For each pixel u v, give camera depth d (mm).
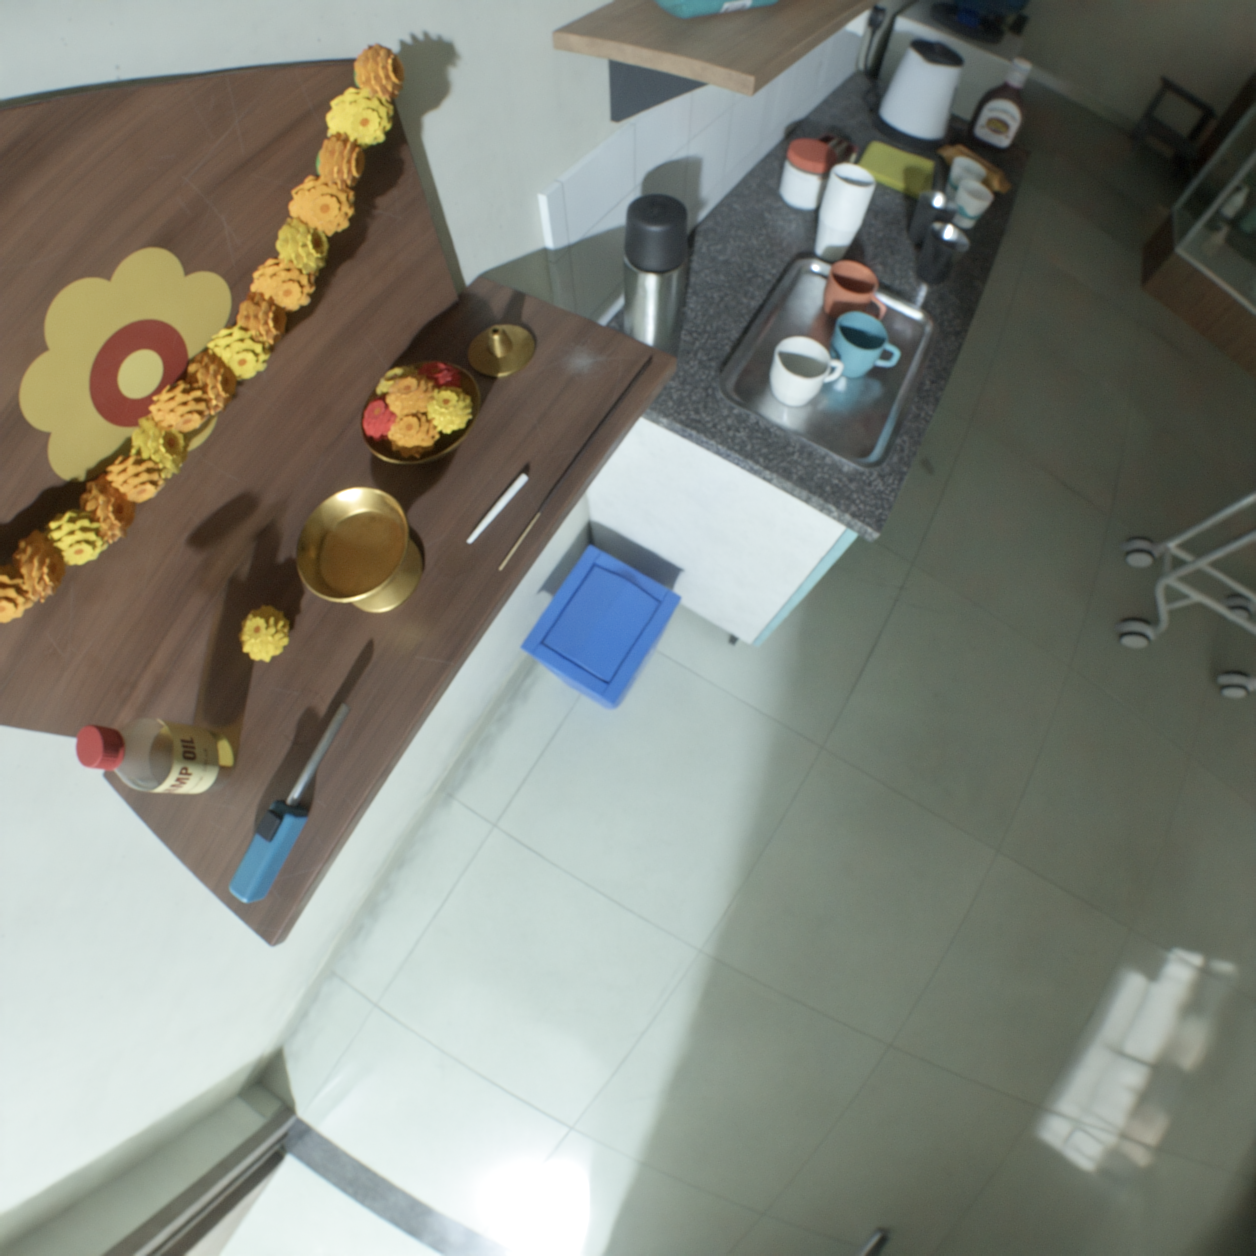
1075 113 2461
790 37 394
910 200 951
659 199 592
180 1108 876
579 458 489
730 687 1560
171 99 206
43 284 210
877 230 922
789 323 851
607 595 1231
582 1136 1244
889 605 1608
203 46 204
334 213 320
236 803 422
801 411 806
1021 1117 1181
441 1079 1292
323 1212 1155
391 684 446
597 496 1219
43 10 125
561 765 1518
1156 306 1961
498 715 1555
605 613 1217
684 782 1498
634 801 1489
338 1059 1304
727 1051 1304
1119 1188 1053
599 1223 1162
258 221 308
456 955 1389
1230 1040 1155
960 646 1570
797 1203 1159
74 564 319
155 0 164
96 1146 607
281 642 444
